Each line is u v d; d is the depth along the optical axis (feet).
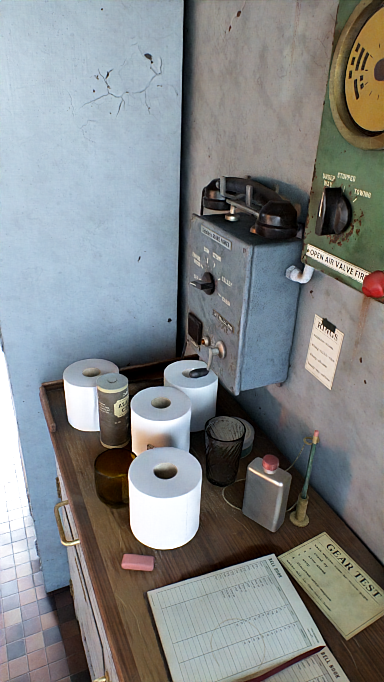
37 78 3.204
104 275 4.020
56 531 5.094
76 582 4.075
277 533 2.670
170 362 4.173
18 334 3.949
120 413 3.121
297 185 2.669
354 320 2.425
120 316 4.254
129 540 2.598
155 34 3.369
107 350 4.356
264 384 3.015
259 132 2.923
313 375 2.822
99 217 3.786
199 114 3.605
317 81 2.389
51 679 4.668
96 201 3.721
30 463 4.570
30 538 6.101
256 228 2.547
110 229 3.865
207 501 2.861
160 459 2.623
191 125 3.759
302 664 2.044
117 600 2.294
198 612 2.219
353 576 2.441
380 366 2.312
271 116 2.785
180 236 4.331
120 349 4.406
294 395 3.043
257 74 2.844
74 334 4.152
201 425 3.423
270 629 2.163
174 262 4.230
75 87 3.317
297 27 2.458
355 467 2.607
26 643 4.960
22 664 4.780
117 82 3.408
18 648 4.914
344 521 2.777
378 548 2.542
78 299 4.023
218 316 2.958
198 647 2.082
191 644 2.092
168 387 3.253
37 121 3.317
